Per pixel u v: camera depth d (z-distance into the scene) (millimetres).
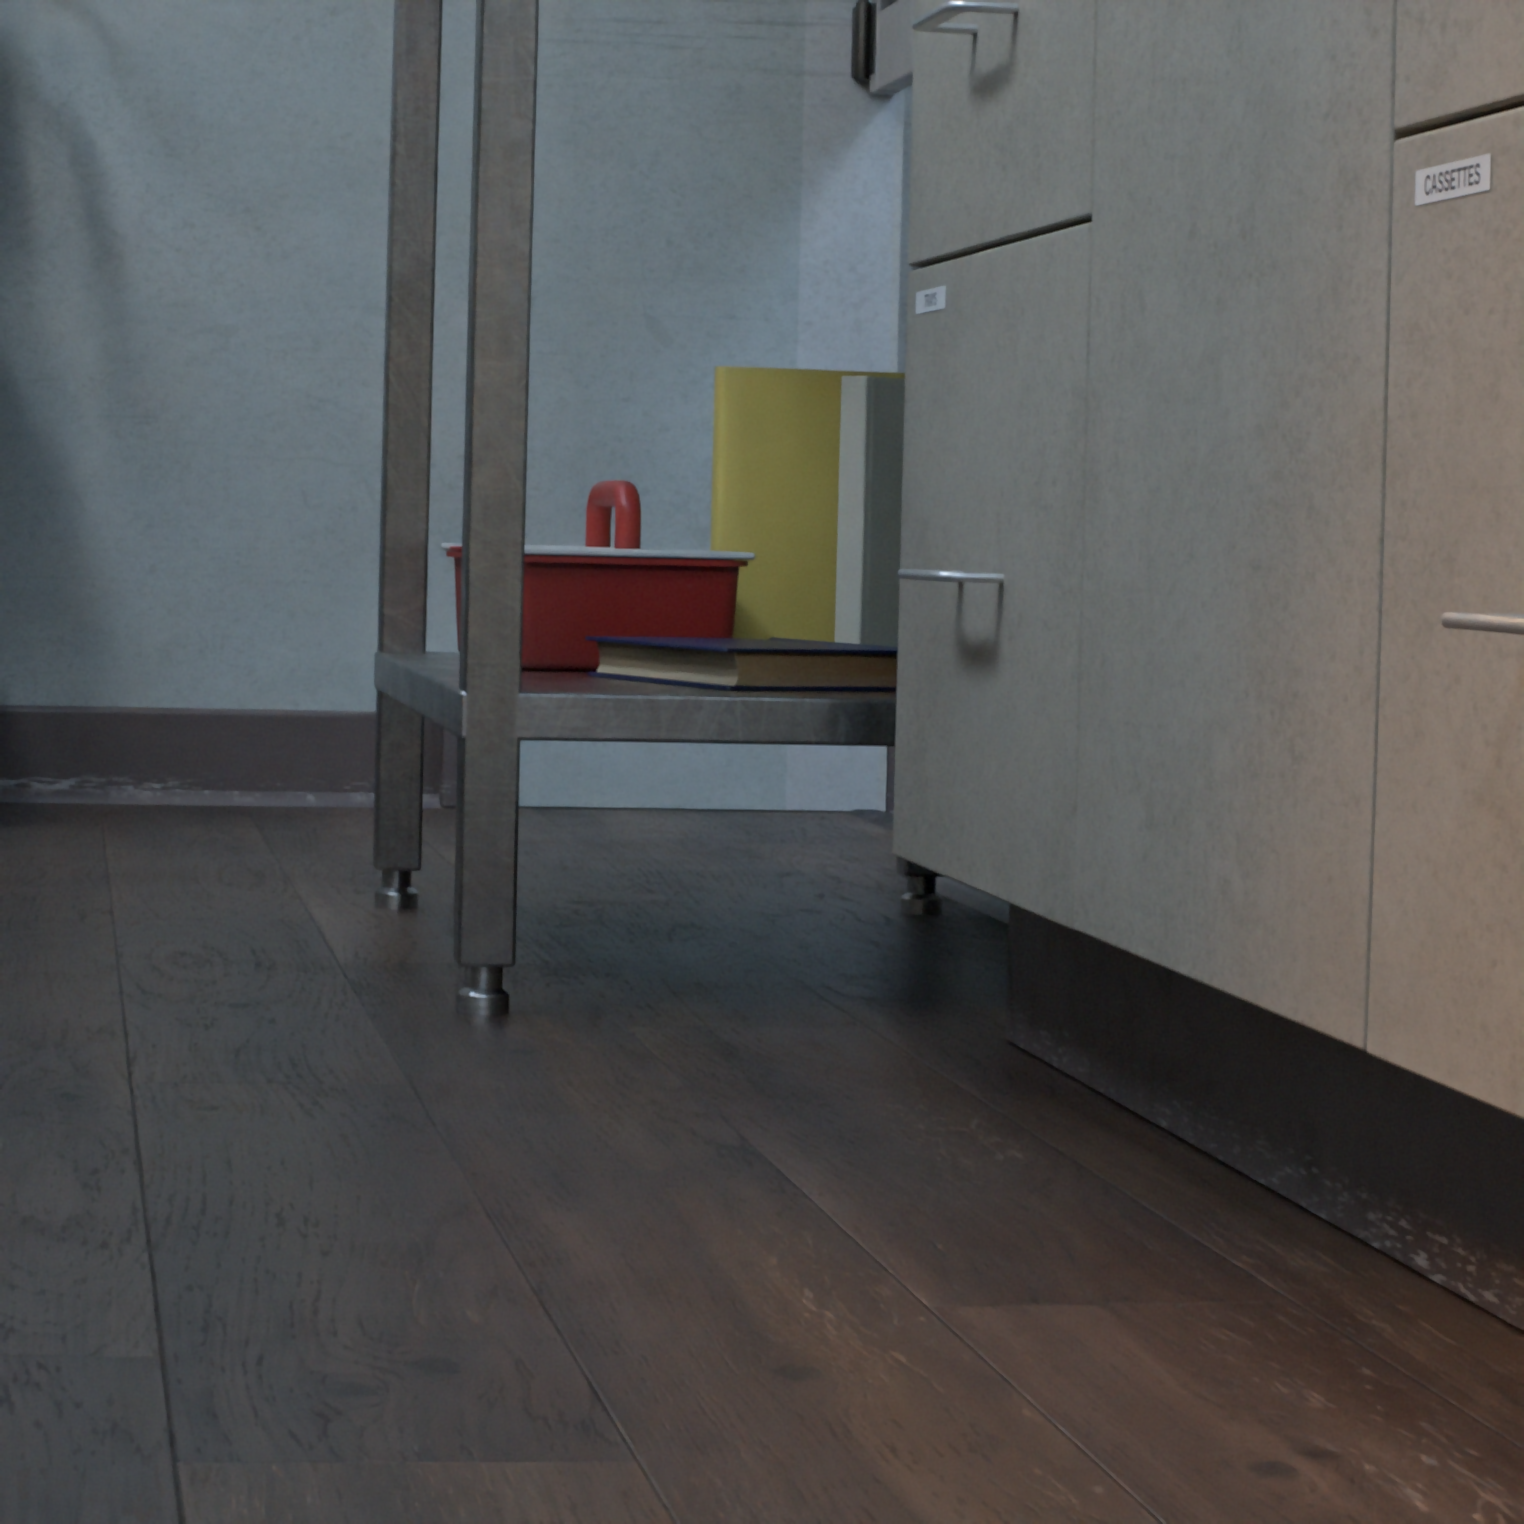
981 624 2296
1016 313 2221
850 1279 1730
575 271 4463
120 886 3433
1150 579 1939
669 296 4481
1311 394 1690
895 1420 1456
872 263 4515
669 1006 2690
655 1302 1667
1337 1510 1331
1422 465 1549
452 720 2647
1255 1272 1767
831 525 3166
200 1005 2624
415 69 3263
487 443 2591
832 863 3860
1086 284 2068
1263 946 1747
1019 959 2518
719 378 3144
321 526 4435
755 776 4528
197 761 4419
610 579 2964
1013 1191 1971
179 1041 2443
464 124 4433
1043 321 2159
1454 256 1514
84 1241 1764
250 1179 1945
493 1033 2525
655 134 4467
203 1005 2624
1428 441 1542
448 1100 2229
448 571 4460
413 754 3296
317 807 4416
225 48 4387
